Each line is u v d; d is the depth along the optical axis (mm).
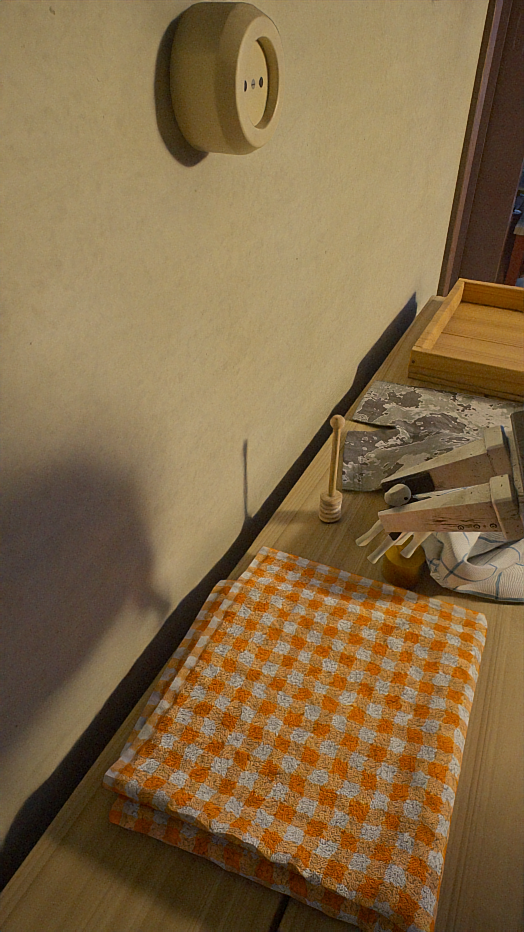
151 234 336
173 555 462
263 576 501
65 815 369
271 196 451
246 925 325
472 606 491
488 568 471
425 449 604
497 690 432
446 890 337
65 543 340
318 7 440
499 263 1921
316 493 605
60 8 247
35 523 313
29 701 349
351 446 661
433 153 849
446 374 760
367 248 694
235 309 447
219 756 378
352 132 560
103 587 386
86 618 379
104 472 355
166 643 492
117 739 405
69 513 336
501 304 938
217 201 387
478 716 417
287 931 323
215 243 398
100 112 280
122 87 288
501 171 1769
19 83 239
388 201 719
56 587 343
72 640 371
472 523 363
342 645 441
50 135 258
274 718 397
